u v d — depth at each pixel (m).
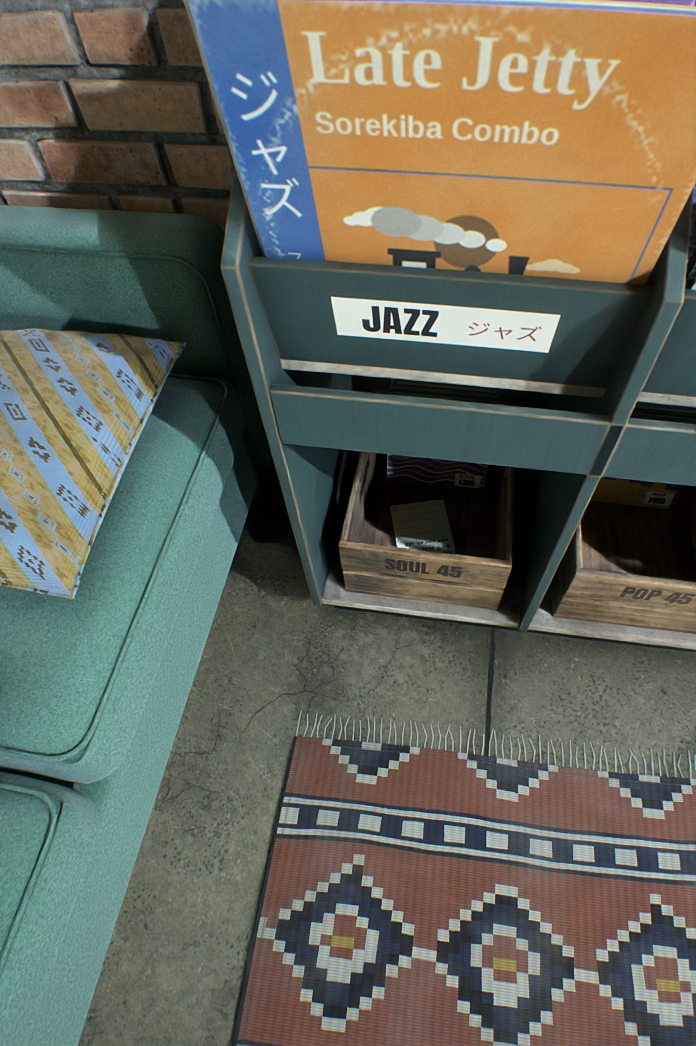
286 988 0.791
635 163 0.368
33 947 0.504
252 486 1.059
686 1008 0.768
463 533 1.044
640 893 0.844
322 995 0.786
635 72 0.318
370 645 1.069
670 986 0.782
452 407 0.564
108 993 0.792
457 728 0.985
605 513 1.061
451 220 0.430
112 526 0.699
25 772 0.610
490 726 0.986
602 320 0.489
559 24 0.302
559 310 0.486
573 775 0.936
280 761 0.961
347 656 1.058
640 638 0.941
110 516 0.706
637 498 1.057
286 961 0.808
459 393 0.984
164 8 0.692
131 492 0.724
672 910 0.831
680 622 0.916
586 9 0.294
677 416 0.948
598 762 0.950
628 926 0.822
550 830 0.892
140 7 0.692
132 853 0.742
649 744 0.964
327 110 0.364
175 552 0.712
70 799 0.564
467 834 0.892
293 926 0.831
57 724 0.581
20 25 0.718
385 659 1.054
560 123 0.351
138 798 0.744
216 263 0.763
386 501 1.085
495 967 0.799
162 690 0.782
